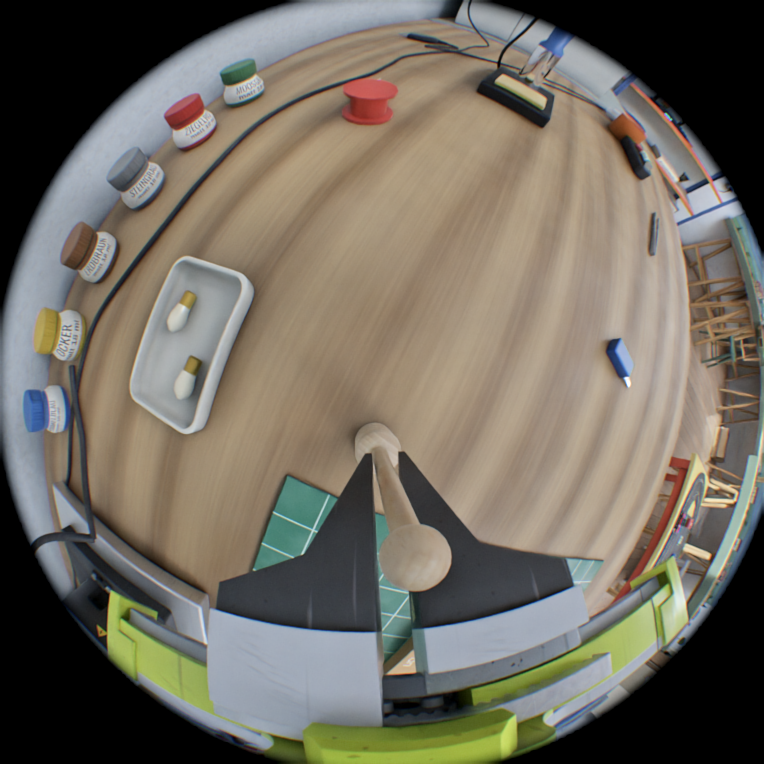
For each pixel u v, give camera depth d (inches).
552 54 2.89
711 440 56.17
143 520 4.79
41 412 2.80
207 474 5.18
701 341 46.70
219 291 5.14
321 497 5.42
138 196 4.08
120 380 4.79
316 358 5.55
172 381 4.97
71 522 3.37
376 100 4.64
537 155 6.50
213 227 5.18
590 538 6.61
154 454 4.95
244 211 5.29
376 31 5.77
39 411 2.70
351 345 5.64
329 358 5.58
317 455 5.53
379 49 5.78
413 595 2.17
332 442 5.58
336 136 5.58
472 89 6.29
